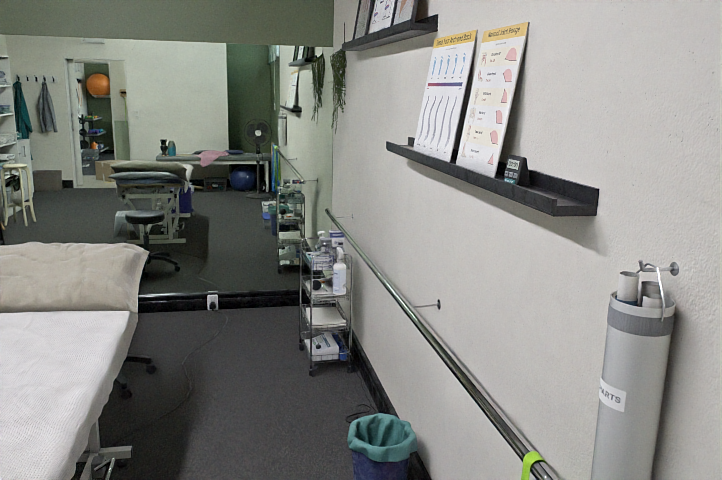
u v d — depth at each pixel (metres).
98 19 4.251
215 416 3.291
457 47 2.142
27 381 2.086
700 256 1.076
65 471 1.674
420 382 2.699
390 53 3.052
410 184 2.773
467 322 2.145
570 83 1.467
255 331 4.447
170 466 2.850
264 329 4.488
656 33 1.171
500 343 1.885
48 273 2.772
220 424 3.214
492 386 1.951
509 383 1.831
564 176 1.503
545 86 1.582
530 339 1.695
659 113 1.168
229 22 4.426
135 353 4.035
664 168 1.159
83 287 2.719
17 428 1.805
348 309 4.311
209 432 3.138
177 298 4.770
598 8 1.350
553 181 1.534
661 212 1.170
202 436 3.100
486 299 1.980
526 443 1.435
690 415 1.109
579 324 1.455
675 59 1.123
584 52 1.407
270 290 4.921
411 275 2.793
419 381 2.713
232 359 3.982
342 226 3.648
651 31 1.185
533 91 1.644
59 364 2.218
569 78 1.471
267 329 4.489
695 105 1.078
